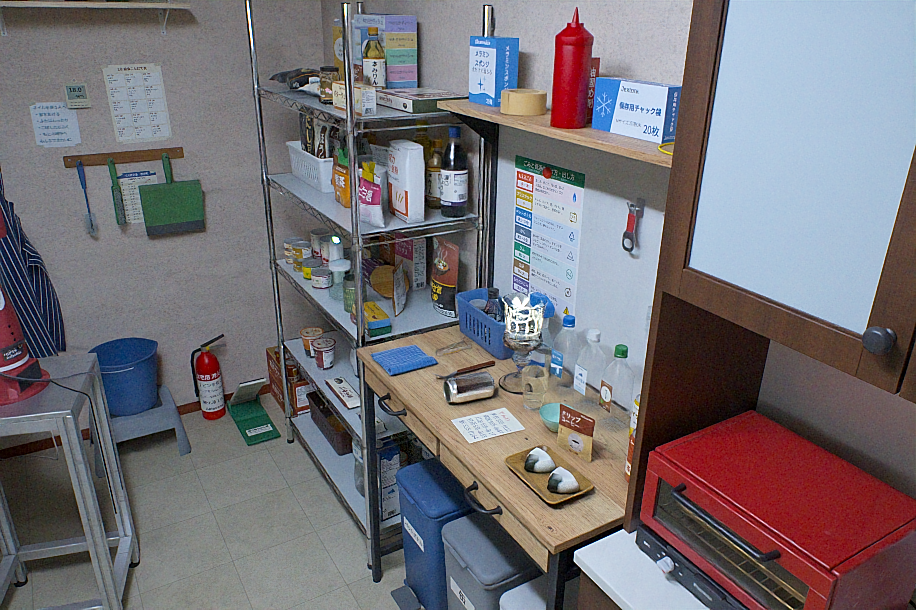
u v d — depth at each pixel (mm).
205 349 3181
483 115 1718
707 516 1093
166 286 3090
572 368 1922
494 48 1753
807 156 896
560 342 1946
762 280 989
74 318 2941
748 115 957
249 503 2755
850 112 838
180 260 3081
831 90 853
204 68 2861
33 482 2853
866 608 1058
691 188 1056
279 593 2340
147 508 2719
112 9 2629
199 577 2399
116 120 2764
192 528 2620
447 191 2127
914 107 776
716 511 1117
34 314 2752
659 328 1178
